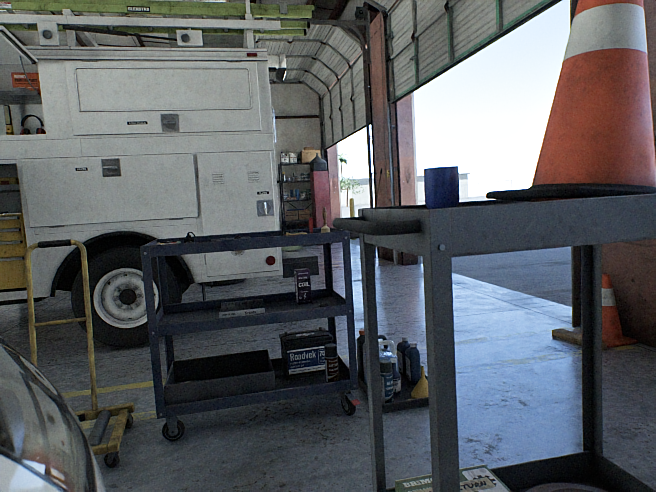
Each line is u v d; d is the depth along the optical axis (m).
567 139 1.048
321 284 5.984
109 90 3.431
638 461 1.792
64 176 3.411
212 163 3.621
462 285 5.369
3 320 4.999
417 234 0.865
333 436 2.110
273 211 3.748
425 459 1.884
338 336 3.652
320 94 11.538
